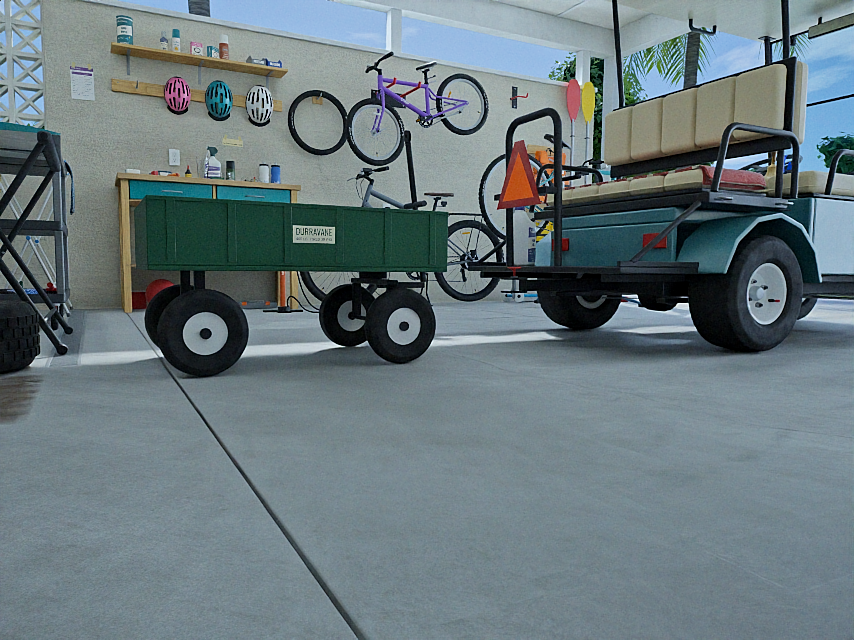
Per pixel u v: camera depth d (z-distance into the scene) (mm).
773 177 2750
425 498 876
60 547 713
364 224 1981
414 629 559
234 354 1820
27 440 1142
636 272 2204
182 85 4596
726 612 592
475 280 5986
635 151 3148
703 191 2370
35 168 3267
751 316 2398
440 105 5310
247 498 869
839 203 2666
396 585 636
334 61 5195
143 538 739
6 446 1104
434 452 1094
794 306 2490
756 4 3416
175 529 765
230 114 4854
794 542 746
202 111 4760
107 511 818
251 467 1003
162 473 969
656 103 3023
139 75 4547
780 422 1336
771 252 2399
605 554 709
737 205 2405
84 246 4472
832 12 3511
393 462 1036
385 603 601
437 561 688
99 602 598
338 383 1730
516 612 588
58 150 2561
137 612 581
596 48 6433
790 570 676
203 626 560
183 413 1362
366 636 549
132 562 679
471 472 989
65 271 3625
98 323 3405
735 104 2659
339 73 5223
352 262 1973
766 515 827
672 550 721
